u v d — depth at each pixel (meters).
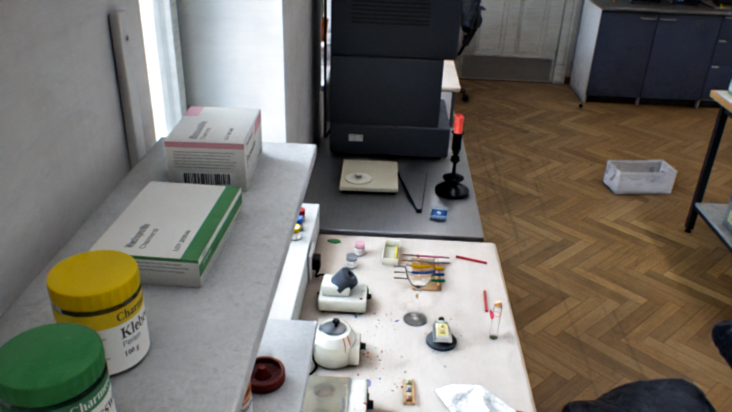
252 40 1.962
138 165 0.823
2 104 0.560
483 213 4.133
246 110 0.837
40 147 0.624
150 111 0.906
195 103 2.064
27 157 0.603
